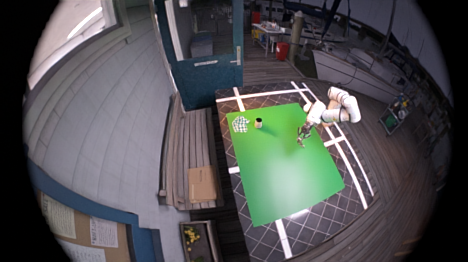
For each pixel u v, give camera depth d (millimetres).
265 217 806
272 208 848
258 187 960
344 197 819
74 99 255
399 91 2532
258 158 1120
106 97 490
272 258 591
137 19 686
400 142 1798
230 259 1004
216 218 1353
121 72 612
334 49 3575
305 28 6642
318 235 658
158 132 1151
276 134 1274
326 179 953
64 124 196
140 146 793
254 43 5082
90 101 359
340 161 1047
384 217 912
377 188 1306
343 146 1150
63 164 160
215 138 2103
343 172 971
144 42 893
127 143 658
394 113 1682
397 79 2698
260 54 4236
